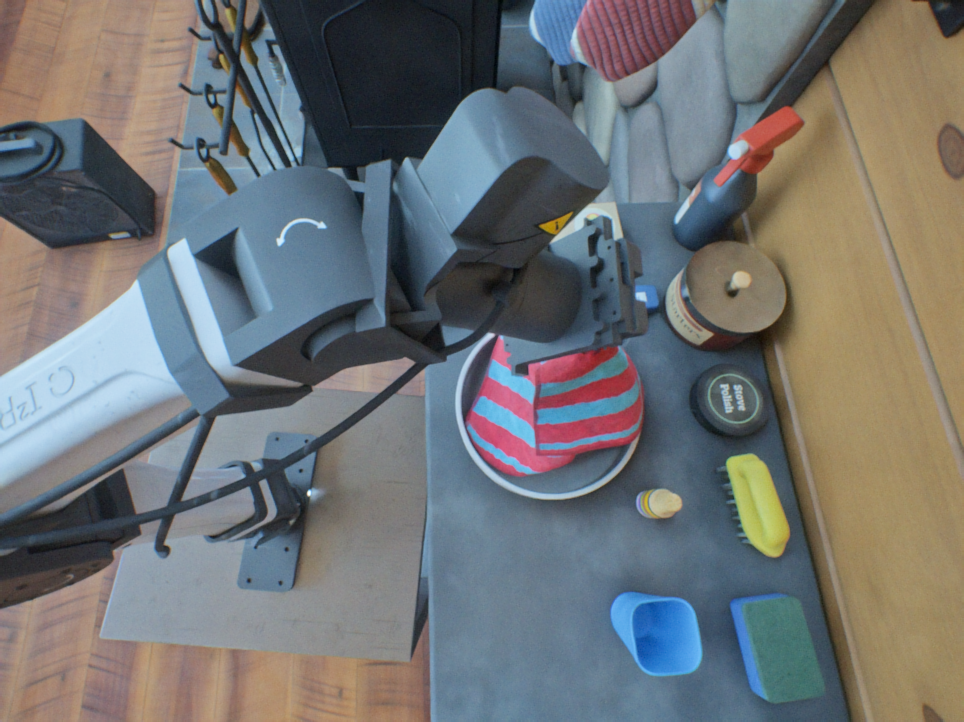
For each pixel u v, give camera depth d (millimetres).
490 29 1002
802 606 561
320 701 1132
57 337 1381
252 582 616
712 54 670
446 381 630
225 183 764
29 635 1156
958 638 414
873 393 490
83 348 196
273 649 603
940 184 414
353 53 1033
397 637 611
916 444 446
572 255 301
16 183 1173
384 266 188
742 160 528
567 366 408
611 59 430
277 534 558
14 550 244
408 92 1135
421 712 1132
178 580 624
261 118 843
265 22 1755
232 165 1566
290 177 194
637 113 938
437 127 1241
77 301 1415
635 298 286
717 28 670
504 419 573
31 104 1622
